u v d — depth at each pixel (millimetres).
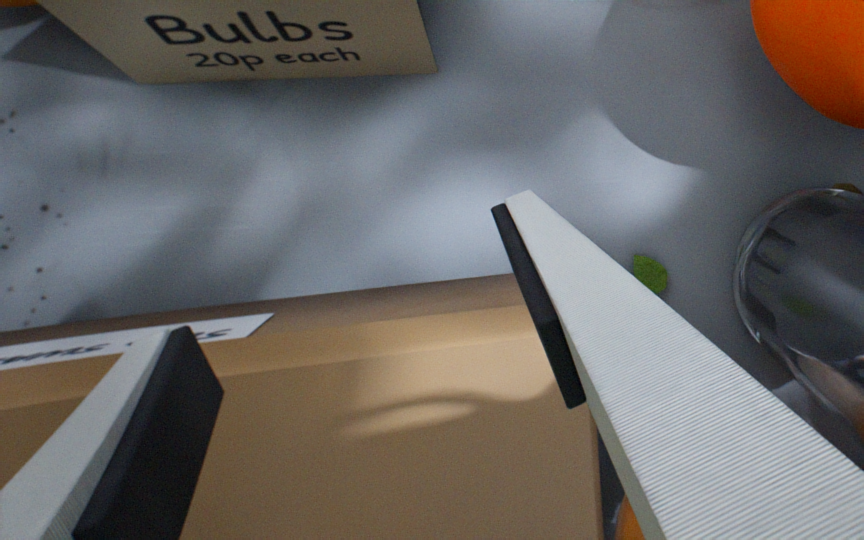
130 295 339
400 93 353
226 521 237
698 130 373
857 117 296
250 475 238
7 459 229
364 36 316
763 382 379
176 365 91
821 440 50
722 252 375
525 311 272
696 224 373
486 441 247
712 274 375
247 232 345
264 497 238
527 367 249
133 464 76
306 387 239
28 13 332
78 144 336
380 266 353
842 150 383
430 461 245
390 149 353
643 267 367
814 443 50
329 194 349
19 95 332
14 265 334
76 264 336
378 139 352
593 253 84
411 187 354
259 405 238
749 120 376
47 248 335
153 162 339
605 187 367
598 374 63
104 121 337
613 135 367
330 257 350
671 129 371
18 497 73
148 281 340
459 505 246
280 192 347
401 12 302
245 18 295
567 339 77
